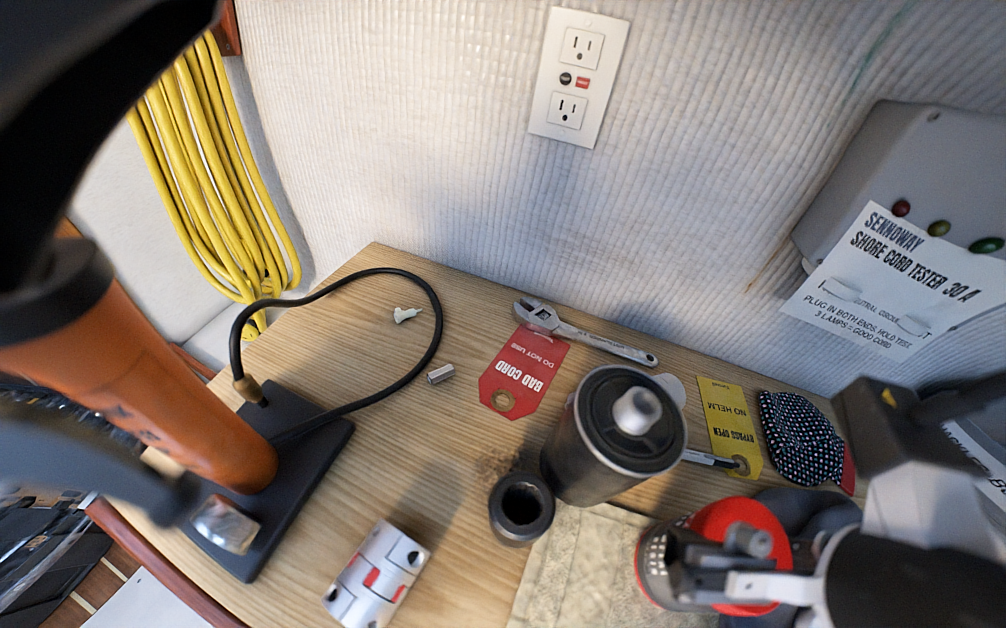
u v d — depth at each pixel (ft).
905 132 0.477
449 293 1.381
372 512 0.744
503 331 1.268
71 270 0.246
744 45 0.638
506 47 0.844
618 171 0.984
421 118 1.077
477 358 1.154
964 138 0.441
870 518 0.277
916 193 0.528
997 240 0.503
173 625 1.613
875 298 0.729
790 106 0.683
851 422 0.339
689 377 1.229
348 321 1.184
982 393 0.235
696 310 1.221
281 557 0.620
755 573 0.310
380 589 0.530
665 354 1.304
